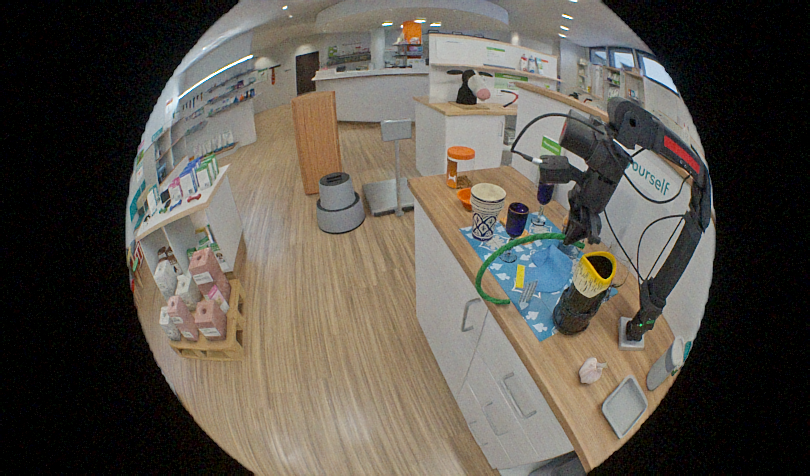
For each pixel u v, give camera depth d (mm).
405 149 3774
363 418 1081
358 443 952
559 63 7335
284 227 2341
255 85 7720
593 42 4261
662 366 267
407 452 926
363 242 2176
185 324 1007
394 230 2298
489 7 3583
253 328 1457
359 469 810
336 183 2113
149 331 979
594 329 489
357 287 1804
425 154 2651
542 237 445
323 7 3460
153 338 960
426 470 831
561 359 445
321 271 1913
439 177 1044
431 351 1427
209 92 3485
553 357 452
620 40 2384
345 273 1904
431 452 926
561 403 363
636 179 547
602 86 4368
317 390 1186
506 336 535
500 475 751
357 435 992
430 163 2575
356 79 4316
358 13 3491
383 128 1923
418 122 2636
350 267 1953
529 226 795
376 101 4492
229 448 569
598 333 478
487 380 717
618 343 441
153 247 1357
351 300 1713
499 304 573
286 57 7573
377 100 4477
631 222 600
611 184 316
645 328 370
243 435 775
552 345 475
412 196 2571
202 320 1066
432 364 1360
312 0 2664
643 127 233
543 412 438
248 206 2670
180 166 3284
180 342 1027
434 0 3219
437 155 2370
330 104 2266
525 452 498
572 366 426
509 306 567
